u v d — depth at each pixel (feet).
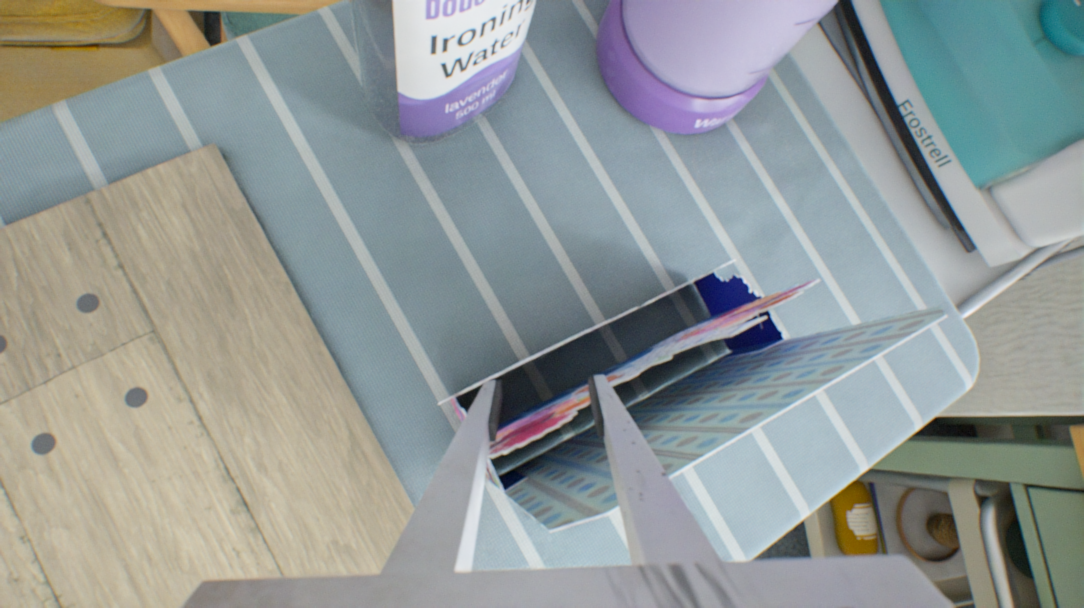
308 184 0.963
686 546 0.343
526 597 0.227
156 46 2.846
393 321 0.945
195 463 0.839
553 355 0.984
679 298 1.049
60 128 0.907
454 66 0.803
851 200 1.162
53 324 0.840
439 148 1.019
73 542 0.792
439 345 0.951
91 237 0.872
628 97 1.060
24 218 0.872
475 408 0.566
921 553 3.686
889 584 0.223
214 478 0.840
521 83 1.074
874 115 1.293
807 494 1.021
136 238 0.884
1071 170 1.014
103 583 0.790
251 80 0.979
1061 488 2.061
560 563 0.920
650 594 0.225
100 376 0.838
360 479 0.876
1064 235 1.077
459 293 0.975
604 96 1.102
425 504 0.404
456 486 0.425
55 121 0.907
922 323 0.587
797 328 1.082
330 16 1.029
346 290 0.941
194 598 0.238
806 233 1.127
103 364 0.842
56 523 0.793
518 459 0.939
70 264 0.860
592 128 1.084
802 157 1.160
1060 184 1.039
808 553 4.088
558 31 1.111
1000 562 2.248
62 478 0.805
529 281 1.002
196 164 0.922
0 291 0.835
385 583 0.240
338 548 0.852
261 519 0.841
